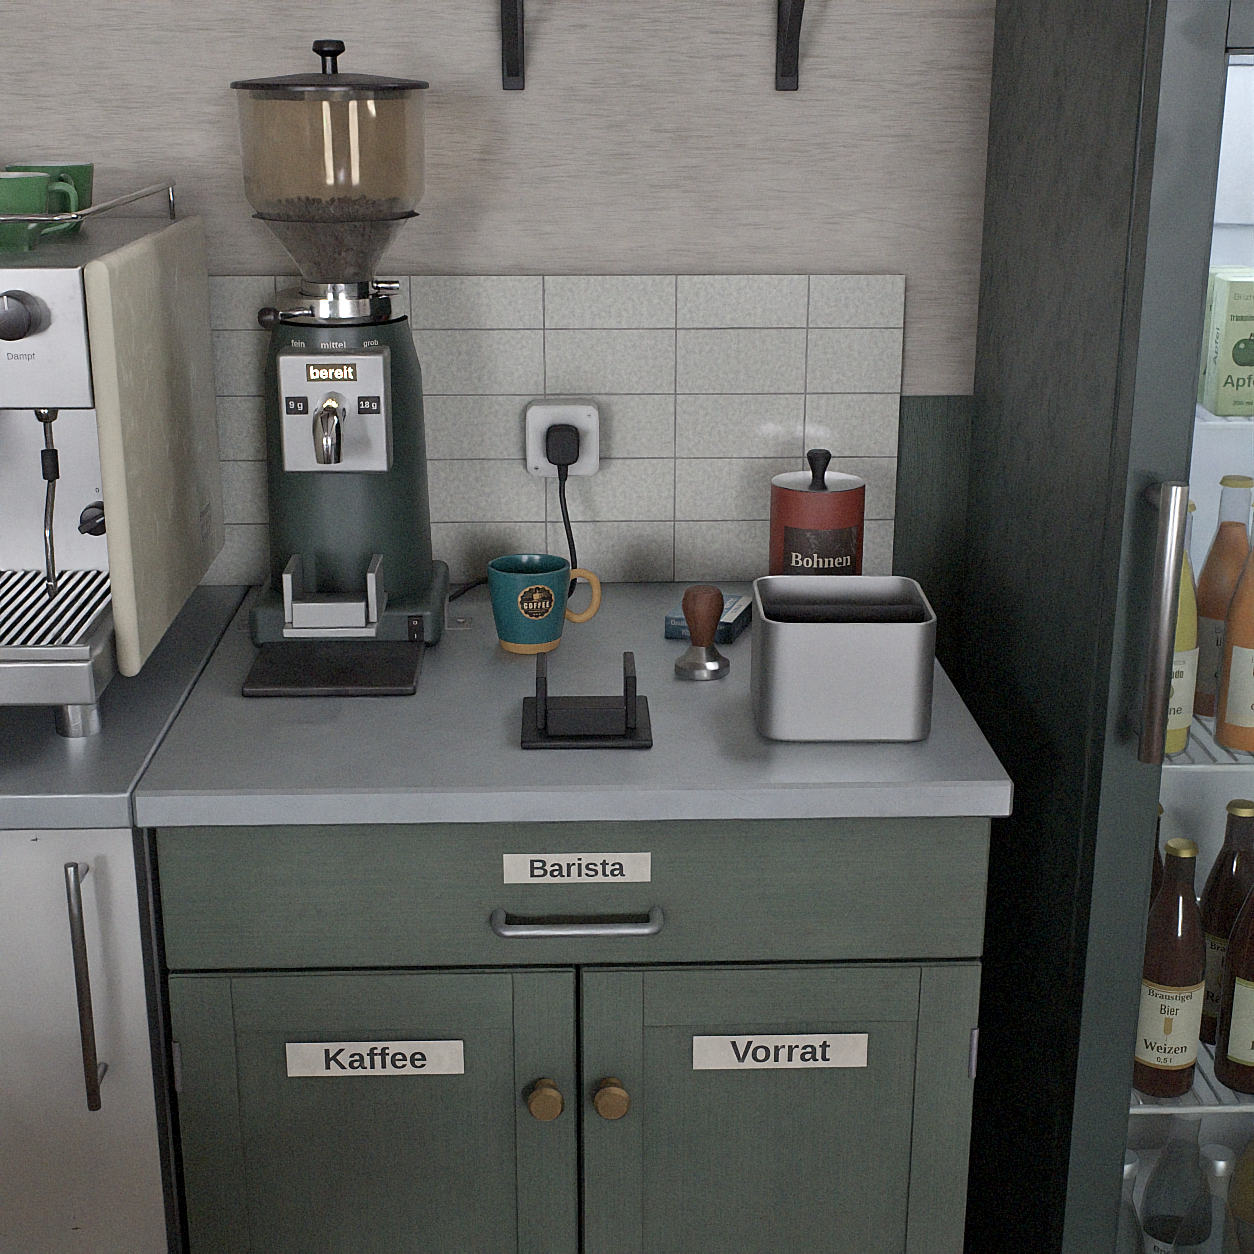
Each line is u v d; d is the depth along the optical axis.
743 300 2.112
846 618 1.736
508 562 1.980
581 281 2.099
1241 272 1.655
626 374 2.133
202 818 1.597
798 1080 1.724
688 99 2.055
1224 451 2.126
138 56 2.021
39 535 1.857
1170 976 1.716
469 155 2.065
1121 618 1.596
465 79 2.040
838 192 2.092
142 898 1.681
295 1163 1.731
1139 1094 2.377
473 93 2.045
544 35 2.030
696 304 2.112
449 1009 1.686
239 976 1.671
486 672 1.893
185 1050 1.688
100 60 2.021
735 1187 1.757
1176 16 1.448
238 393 2.123
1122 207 1.558
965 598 2.184
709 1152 1.744
